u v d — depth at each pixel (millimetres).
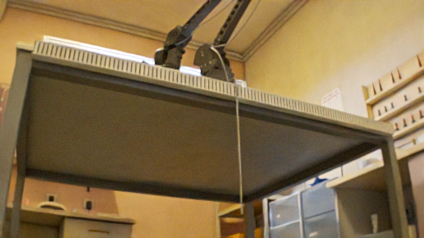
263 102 1212
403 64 2216
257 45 4002
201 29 3827
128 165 1861
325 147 1666
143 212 3098
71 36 3450
